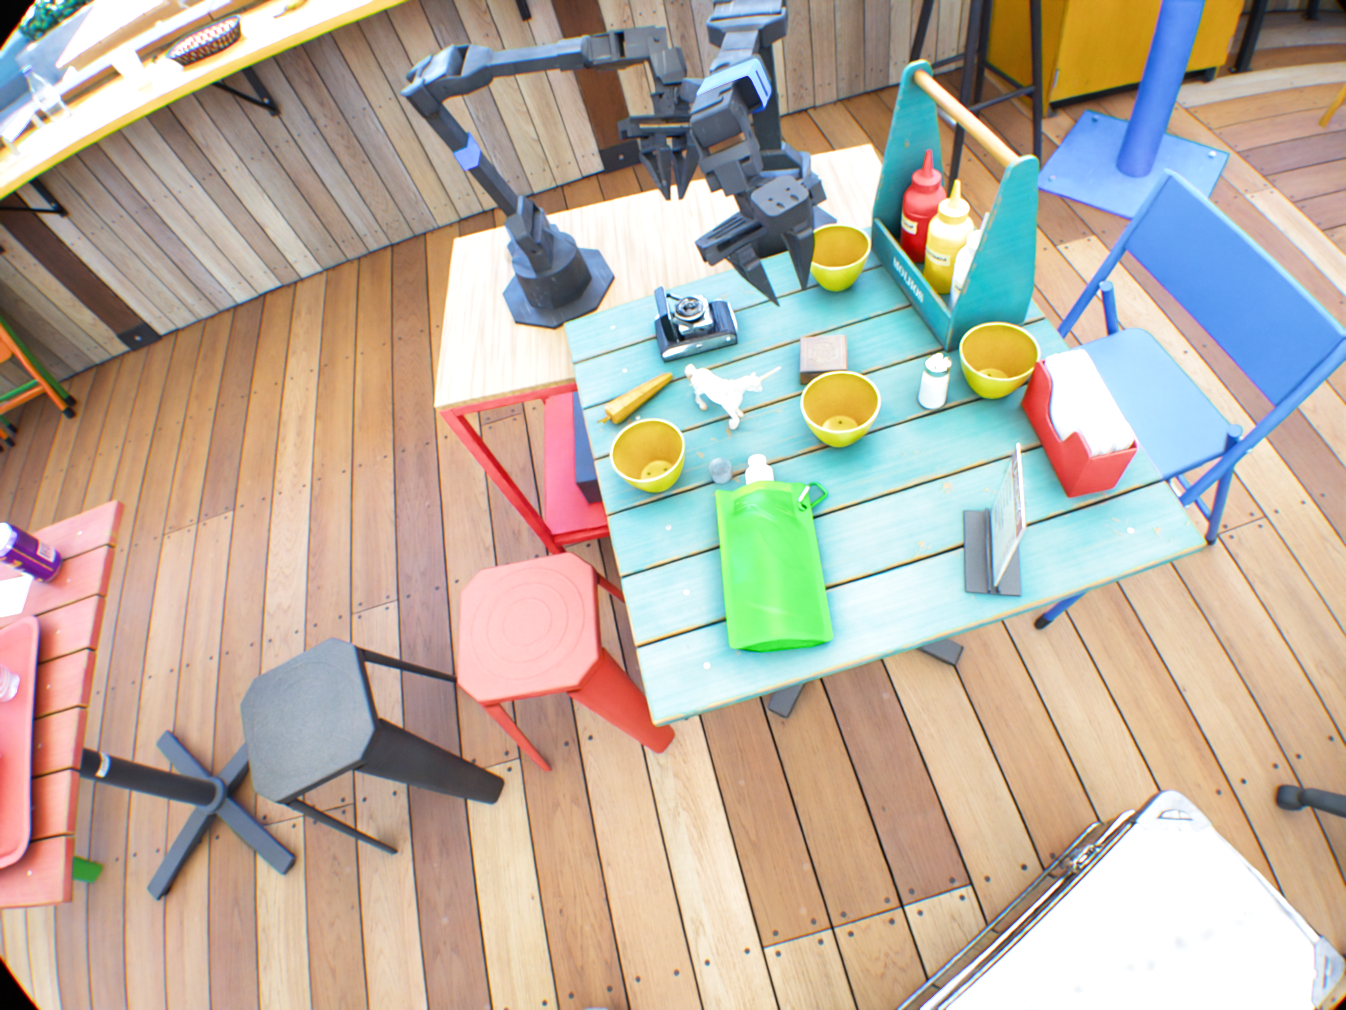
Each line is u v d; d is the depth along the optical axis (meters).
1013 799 1.355
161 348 2.650
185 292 2.555
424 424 2.142
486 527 1.905
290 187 2.349
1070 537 0.832
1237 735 1.309
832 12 2.305
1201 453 1.139
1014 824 1.320
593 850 1.442
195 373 2.513
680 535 0.932
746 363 1.061
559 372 1.206
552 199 2.607
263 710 1.240
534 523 1.598
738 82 0.723
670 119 0.975
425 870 1.478
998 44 2.431
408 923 1.425
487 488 1.981
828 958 1.265
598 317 1.170
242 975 1.416
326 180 2.368
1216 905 0.906
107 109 1.708
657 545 0.931
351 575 1.917
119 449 2.390
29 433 2.580
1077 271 1.981
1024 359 0.926
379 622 1.816
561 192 2.619
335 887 1.488
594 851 1.441
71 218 2.173
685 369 1.077
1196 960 0.877
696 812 1.445
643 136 0.976
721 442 0.996
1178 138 2.183
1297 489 1.532
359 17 1.650
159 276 2.466
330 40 1.996
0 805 0.905
